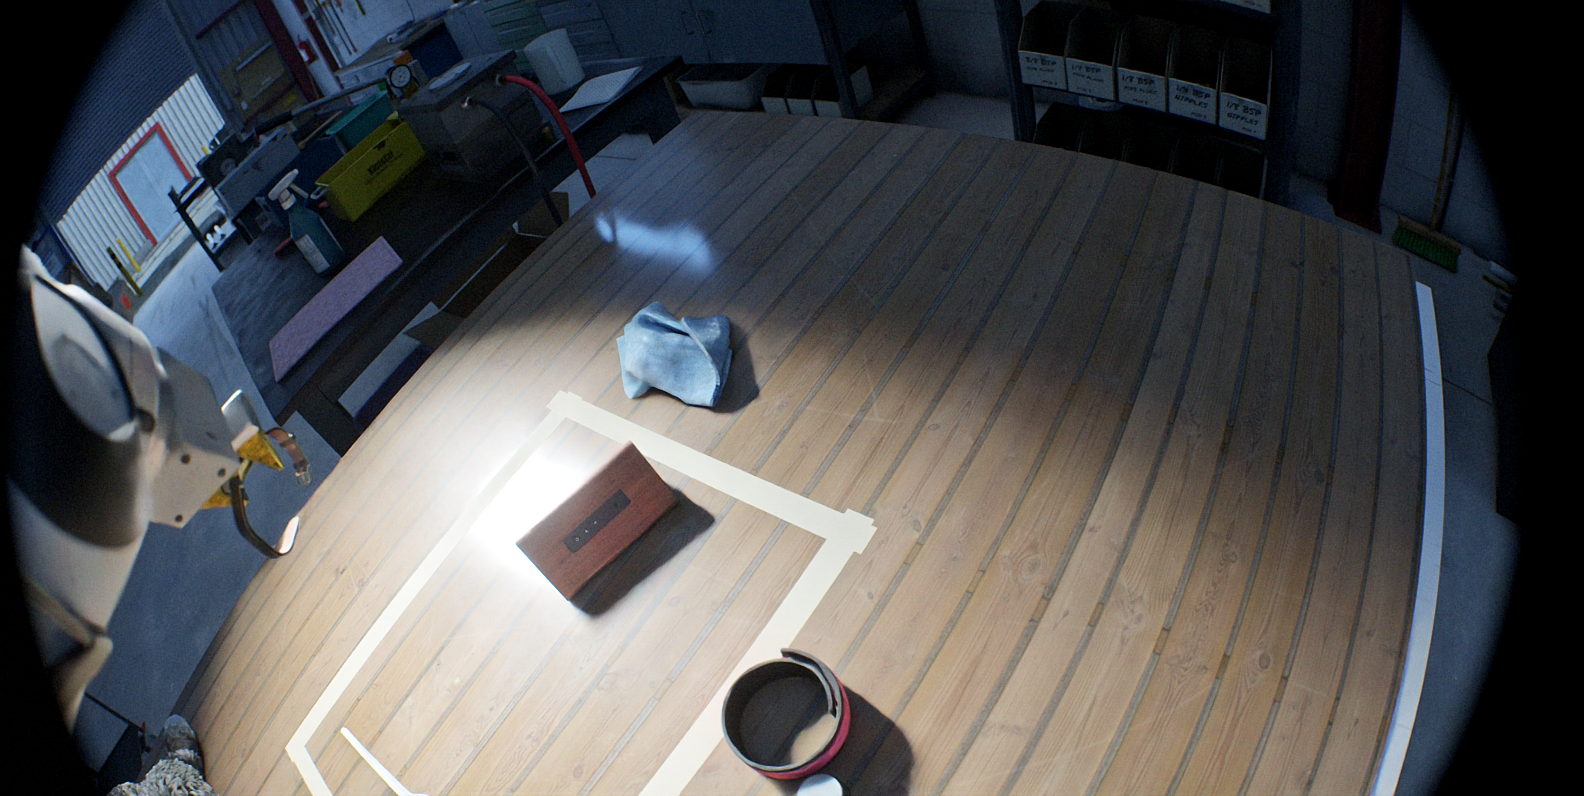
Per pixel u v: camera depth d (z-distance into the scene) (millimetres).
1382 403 503
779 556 630
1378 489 457
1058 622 513
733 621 601
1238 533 498
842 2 2164
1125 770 418
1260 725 393
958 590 559
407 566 755
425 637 680
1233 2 909
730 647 586
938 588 566
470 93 1172
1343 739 349
